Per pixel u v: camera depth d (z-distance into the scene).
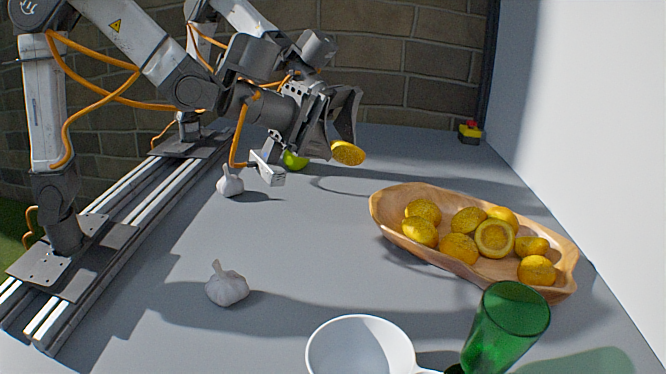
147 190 0.699
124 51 0.325
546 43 0.704
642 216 0.382
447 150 1.040
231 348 0.357
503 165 0.956
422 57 1.223
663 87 0.330
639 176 0.396
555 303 0.405
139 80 1.325
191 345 0.351
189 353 0.339
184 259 0.501
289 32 1.214
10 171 1.649
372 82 1.286
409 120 1.345
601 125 0.506
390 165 0.898
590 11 0.497
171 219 0.602
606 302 0.409
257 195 0.713
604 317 0.380
